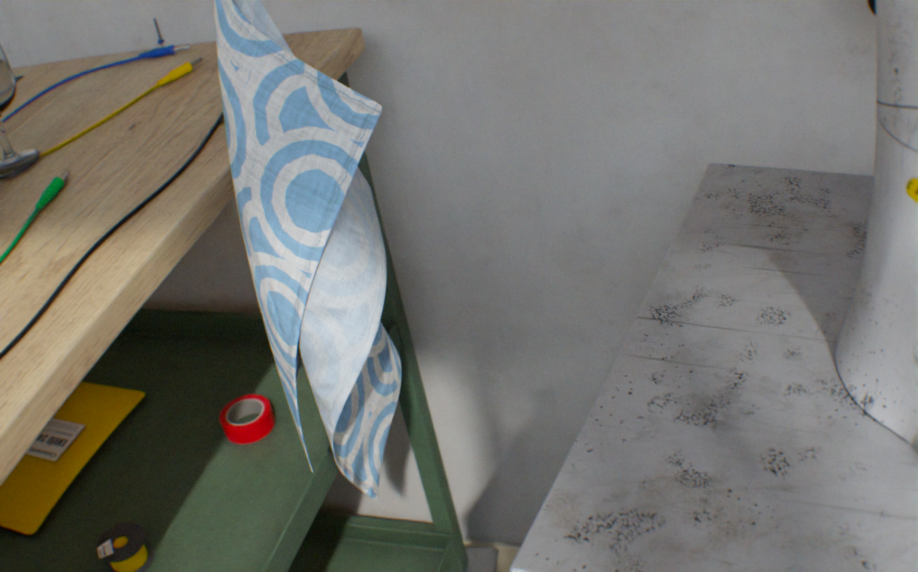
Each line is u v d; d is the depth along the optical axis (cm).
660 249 108.0
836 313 54.9
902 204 42.6
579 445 50.1
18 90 102.9
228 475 99.4
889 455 45.4
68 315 61.3
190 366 116.1
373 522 135.8
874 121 92.8
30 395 54.8
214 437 104.7
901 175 42.1
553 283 114.4
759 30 91.2
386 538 133.7
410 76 104.3
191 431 106.1
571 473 48.6
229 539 91.9
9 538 95.7
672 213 105.1
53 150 85.1
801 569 41.1
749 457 47.2
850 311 50.5
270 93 59.6
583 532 45.3
